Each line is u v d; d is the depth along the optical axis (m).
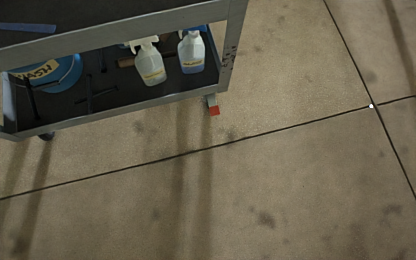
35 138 0.983
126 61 0.884
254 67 1.068
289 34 1.114
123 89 0.892
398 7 1.159
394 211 0.904
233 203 0.915
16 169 0.949
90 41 0.476
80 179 0.943
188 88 0.893
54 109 0.872
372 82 1.049
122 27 0.463
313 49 1.093
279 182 0.935
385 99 1.027
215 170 0.948
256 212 0.906
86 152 0.968
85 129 0.993
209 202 0.916
